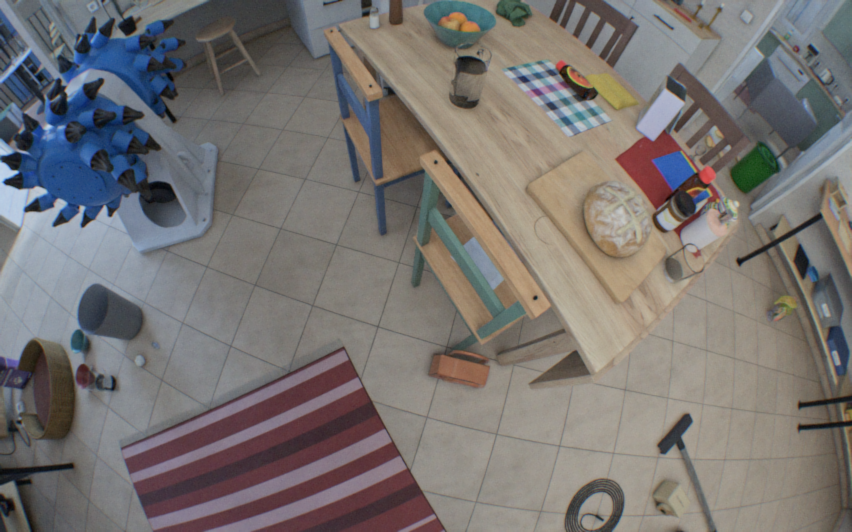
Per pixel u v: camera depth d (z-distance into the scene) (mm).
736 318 1366
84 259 1472
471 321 937
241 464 1133
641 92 1799
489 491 1117
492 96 879
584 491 1089
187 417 1196
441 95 873
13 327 1270
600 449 1161
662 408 1210
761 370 1230
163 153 1241
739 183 1718
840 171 784
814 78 1468
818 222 1053
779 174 1649
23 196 1624
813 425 904
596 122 860
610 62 1080
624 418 1207
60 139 647
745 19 979
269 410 1229
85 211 1013
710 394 1212
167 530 968
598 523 1024
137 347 1301
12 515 591
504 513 1076
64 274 1431
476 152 793
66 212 929
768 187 1642
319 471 1142
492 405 1255
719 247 737
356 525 1057
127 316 1229
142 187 983
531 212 731
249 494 1084
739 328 1342
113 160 803
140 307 1378
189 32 1858
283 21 2223
